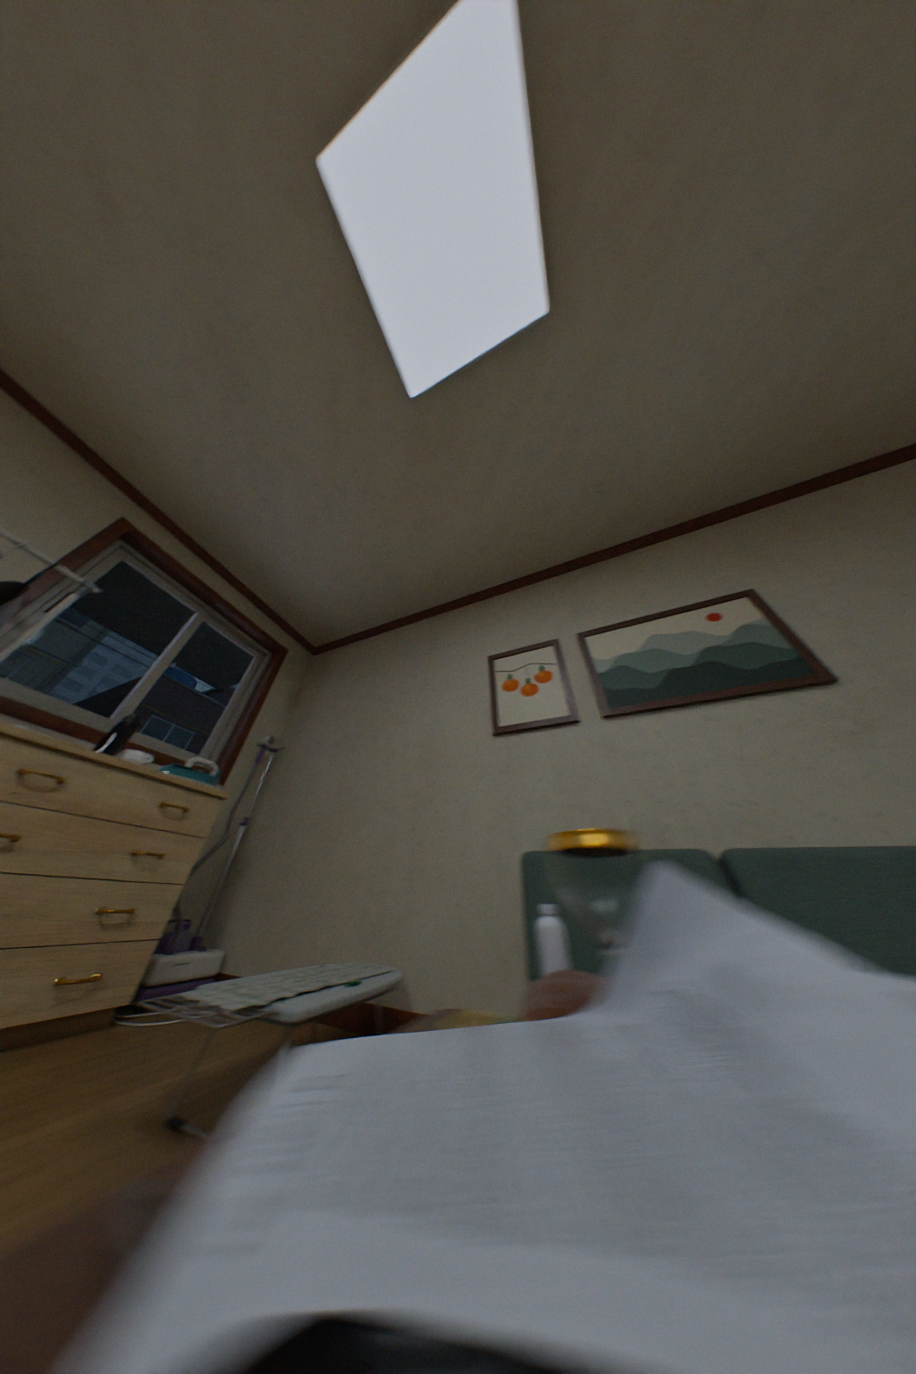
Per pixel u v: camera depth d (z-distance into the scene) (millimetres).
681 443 1490
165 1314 74
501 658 1826
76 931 993
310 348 1285
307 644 2767
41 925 935
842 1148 113
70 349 1319
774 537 1536
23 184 1011
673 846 1035
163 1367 64
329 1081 138
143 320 1242
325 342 1270
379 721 1979
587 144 918
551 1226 81
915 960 636
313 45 827
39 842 964
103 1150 559
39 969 915
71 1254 100
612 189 974
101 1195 119
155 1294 80
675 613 1501
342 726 2104
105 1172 516
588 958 832
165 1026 1074
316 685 2537
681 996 221
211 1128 624
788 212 992
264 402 1433
